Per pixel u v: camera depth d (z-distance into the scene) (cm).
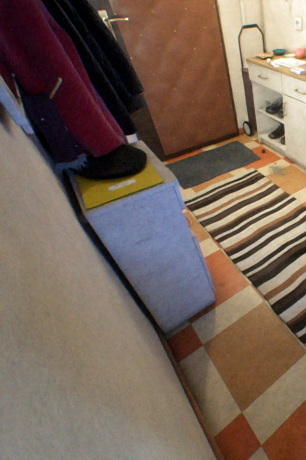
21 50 80.9
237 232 179.7
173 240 108.1
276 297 143.6
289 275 154.3
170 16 199.0
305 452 98.1
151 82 211.2
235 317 136.3
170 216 102.2
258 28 238.6
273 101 260.0
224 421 104.9
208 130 259.3
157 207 97.1
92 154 99.5
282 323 133.9
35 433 18.9
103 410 30.8
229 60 245.1
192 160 247.5
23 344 23.1
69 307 37.8
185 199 205.1
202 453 73.5
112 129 99.8
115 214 88.8
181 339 128.2
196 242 116.5
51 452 19.4
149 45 199.3
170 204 99.9
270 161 246.8
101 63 102.8
